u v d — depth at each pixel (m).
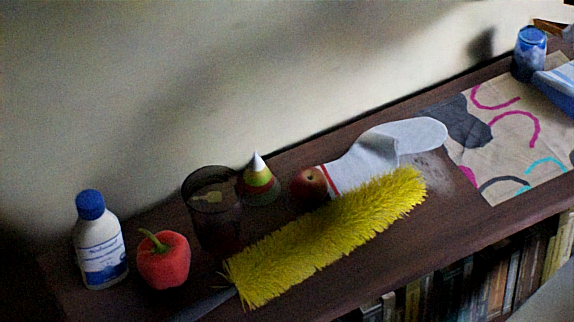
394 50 2.127
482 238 1.999
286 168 2.107
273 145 2.137
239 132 2.073
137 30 1.817
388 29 2.084
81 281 1.970
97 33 1.784
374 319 2.097
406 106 2.190
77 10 1.739
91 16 1.759
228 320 1.914
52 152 1.896
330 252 1.931
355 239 1.944
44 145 1.878
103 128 1.914
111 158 1.966
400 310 2.126
